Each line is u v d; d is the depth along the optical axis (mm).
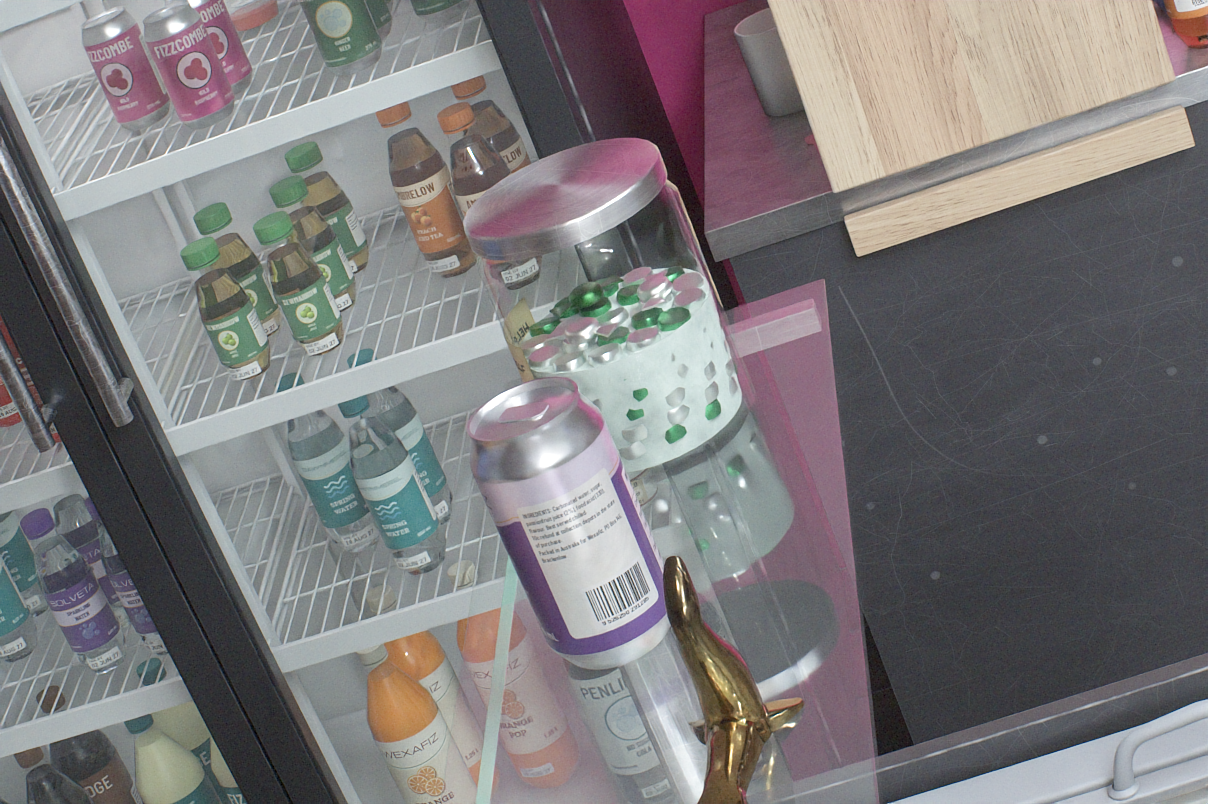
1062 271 2676
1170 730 1600
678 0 3310
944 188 2614
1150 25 2549
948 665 2853
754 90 2987
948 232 2657
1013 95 2570
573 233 1330
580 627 1203
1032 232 2659
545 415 1186
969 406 2732
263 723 2902
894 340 2701
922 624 2832
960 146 2583
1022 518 2785
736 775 1090
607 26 3056
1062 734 1686
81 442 2763
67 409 2747
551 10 2696
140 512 2796
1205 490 2777
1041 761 1674
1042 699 2873
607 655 1209
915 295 2683
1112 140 2597
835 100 2577
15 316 2705
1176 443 2755
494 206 1385
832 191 2633
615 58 3037
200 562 2821
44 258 2615
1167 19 2744
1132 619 2836
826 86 2575
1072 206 2649
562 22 2741
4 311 2702
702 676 1105
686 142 3384
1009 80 2567
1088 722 1683
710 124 2934
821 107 2579
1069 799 1633
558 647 1218
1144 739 1602
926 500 2774
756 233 2648
